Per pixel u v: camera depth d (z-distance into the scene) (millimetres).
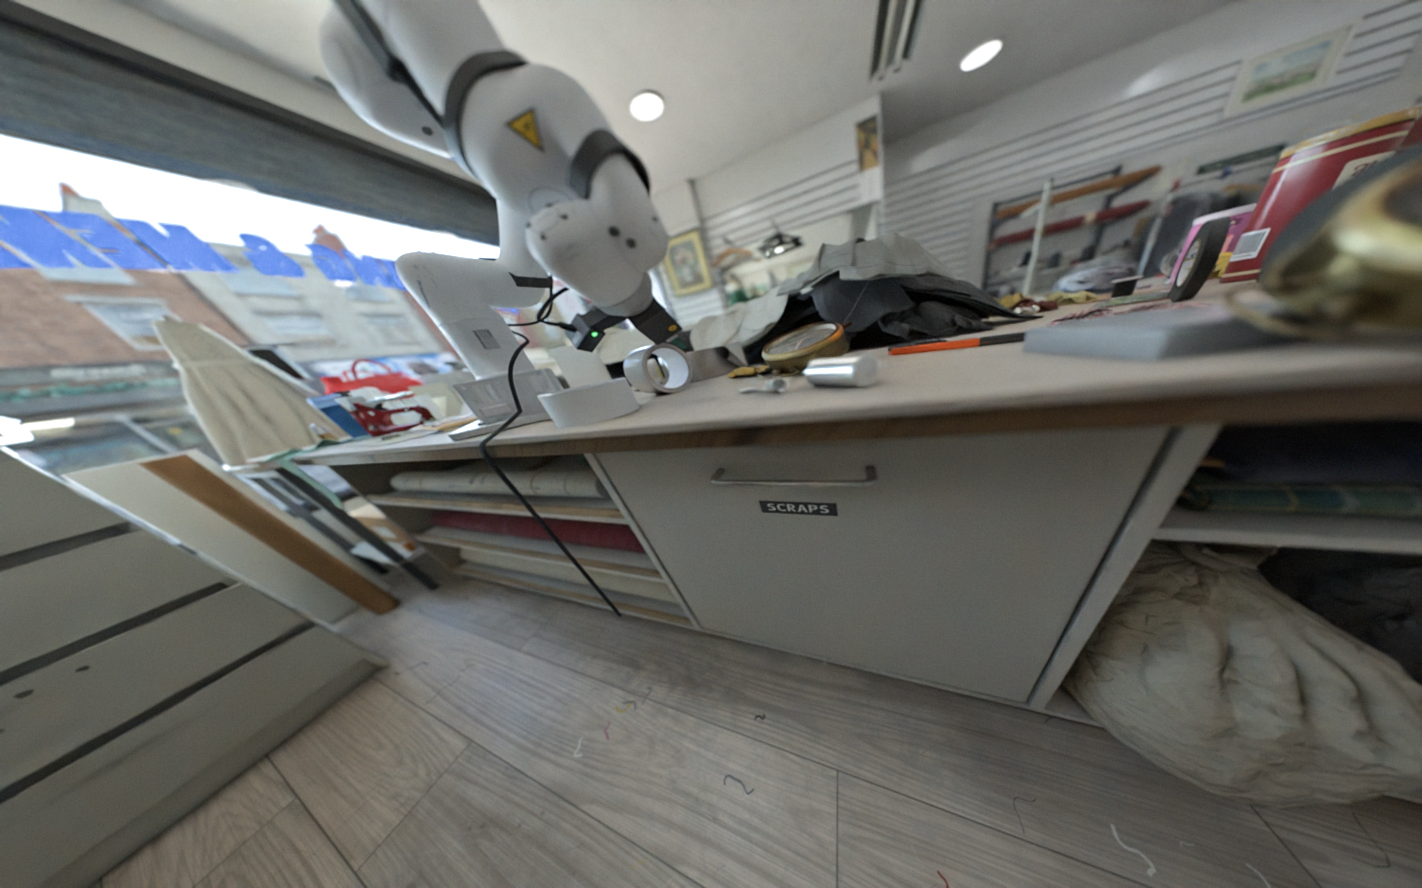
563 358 644
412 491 983
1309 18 1869
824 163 2374
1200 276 338
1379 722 268
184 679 597
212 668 623
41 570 500
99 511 542
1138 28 1969
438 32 198
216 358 870
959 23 1689
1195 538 257
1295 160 397
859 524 367
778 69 1758
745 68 1710
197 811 603
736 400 286
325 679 750
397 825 526
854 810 447
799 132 2320
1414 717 257
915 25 1285
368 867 484
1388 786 278
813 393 250
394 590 1221
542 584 974
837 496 353
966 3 1583
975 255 2959
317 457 585
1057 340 217
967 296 497
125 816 540
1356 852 347
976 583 361
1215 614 333
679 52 1549
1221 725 314
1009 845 394
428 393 964
